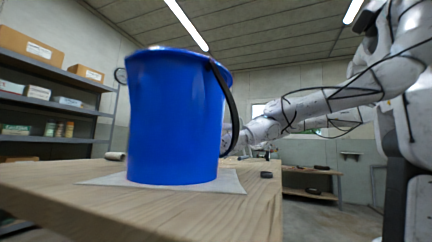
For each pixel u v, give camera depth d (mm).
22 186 243
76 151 2197
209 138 334
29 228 1560
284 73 3630
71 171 374
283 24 2519
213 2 2196
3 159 1461
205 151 325
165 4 2266
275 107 534
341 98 425
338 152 3020
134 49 3074
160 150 290
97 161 573
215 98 349
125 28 2787
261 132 507
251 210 195
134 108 322
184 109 304
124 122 2872
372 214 2376
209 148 334
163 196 230
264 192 278
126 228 152
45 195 212
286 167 2939
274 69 3729
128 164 316
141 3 2269
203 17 2461
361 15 609
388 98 426
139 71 325
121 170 419
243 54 3384
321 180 3046
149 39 3050
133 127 316
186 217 167
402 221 463
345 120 731
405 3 394
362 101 417
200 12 2372
